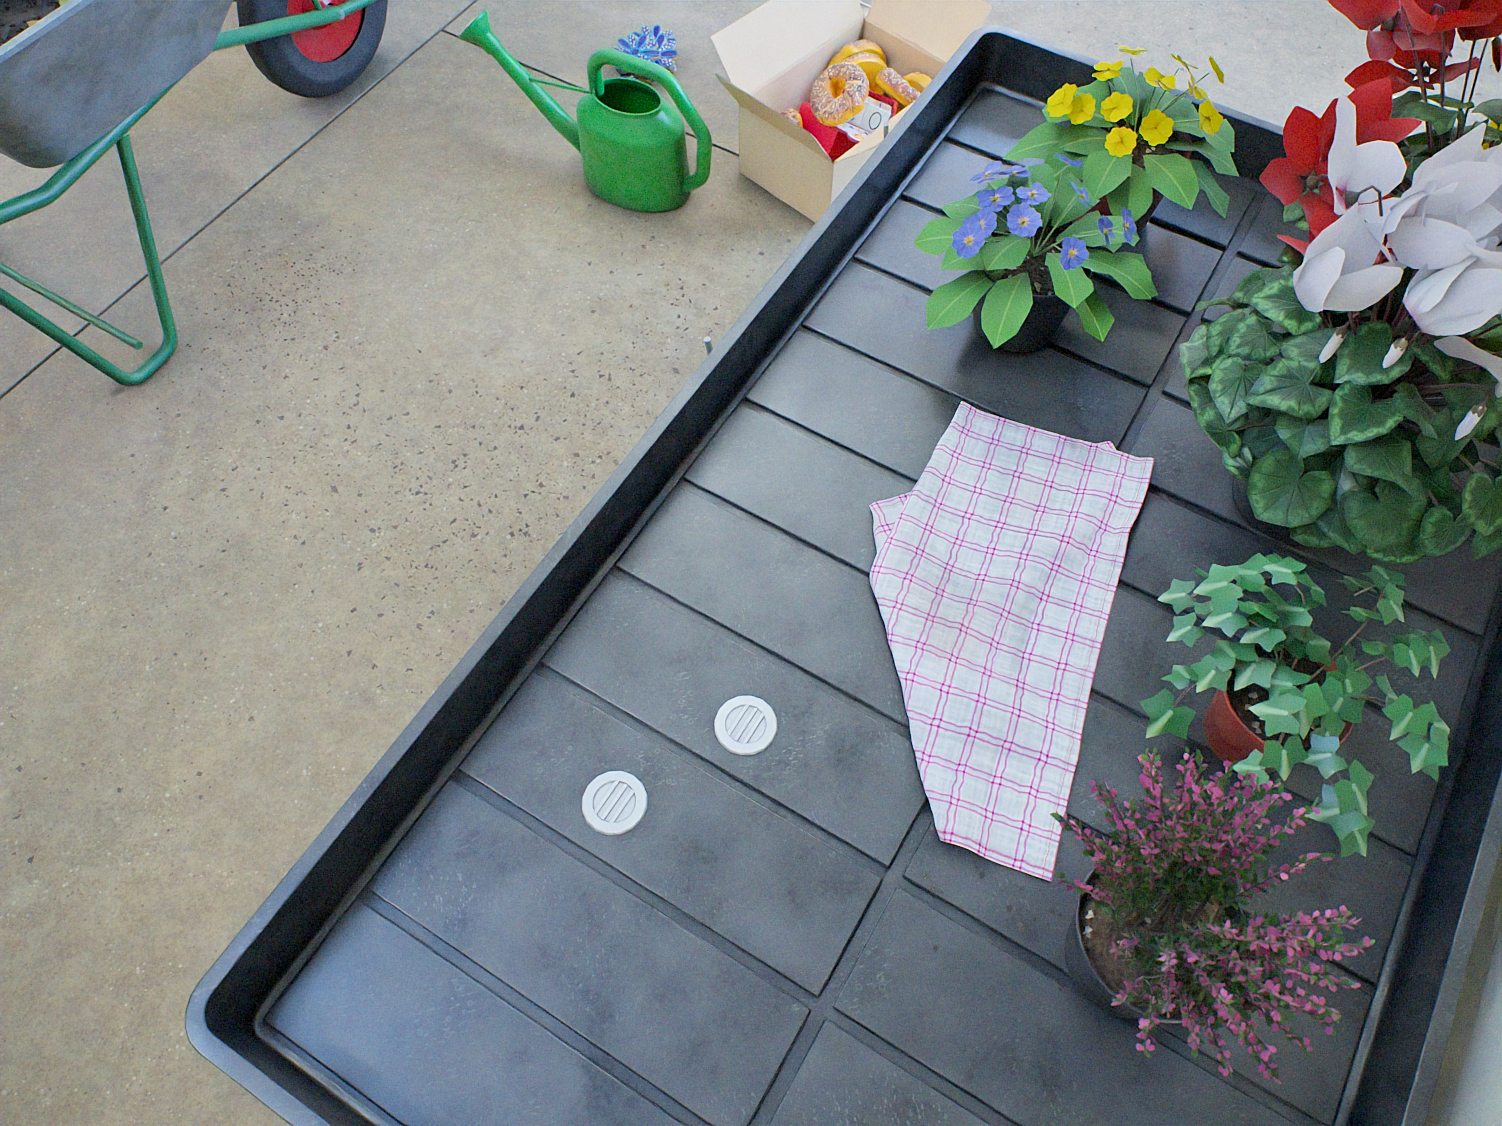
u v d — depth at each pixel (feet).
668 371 6.410
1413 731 2.293
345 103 7.561
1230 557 3.019
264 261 6.826
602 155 6.783
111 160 7.269
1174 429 3.233
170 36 5.581
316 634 5.559
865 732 2.762
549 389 6.340
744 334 3.191
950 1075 2.375
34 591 5.673
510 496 5.976
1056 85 3.889
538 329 6.564
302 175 7.207
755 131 6.843
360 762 5.227
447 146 7.352
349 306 6.647
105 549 5.799
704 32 7.963
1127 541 3.043
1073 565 2.991
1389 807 2.673
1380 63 3.186
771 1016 2.432
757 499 3.105
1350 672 2.447
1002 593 2.920
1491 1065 2.448
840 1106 2.344
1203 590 2.522
